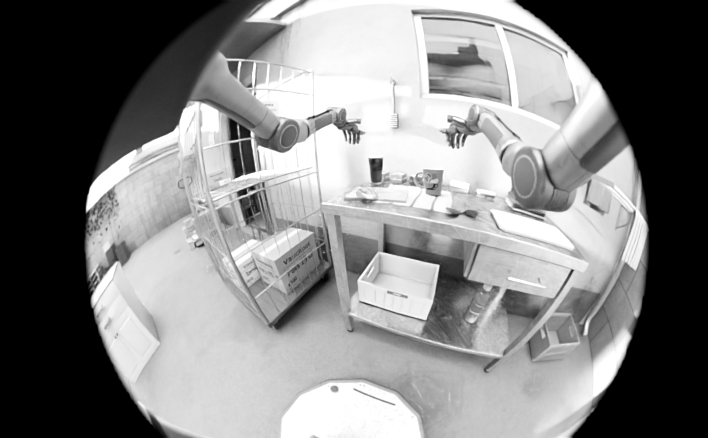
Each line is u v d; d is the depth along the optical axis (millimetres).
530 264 370
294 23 525
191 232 2091
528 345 733
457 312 874
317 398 497
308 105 976
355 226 1321
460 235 443
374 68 682
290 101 1007
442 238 1047
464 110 630
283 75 889
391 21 423
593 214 390
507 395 500
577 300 609
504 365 684
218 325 968
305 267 1260
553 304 356
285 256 1050
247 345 885
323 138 1072
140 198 1943
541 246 328
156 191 2559
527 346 730
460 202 615
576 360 368
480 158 721
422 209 538
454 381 697
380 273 1198
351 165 1090
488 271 454
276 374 751
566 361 436
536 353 606
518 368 623
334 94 867
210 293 1249
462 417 489
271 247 1099
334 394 520
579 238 517
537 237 354
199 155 392
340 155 1086
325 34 588
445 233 462
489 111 316
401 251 1239
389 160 965
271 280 1136
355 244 1409
